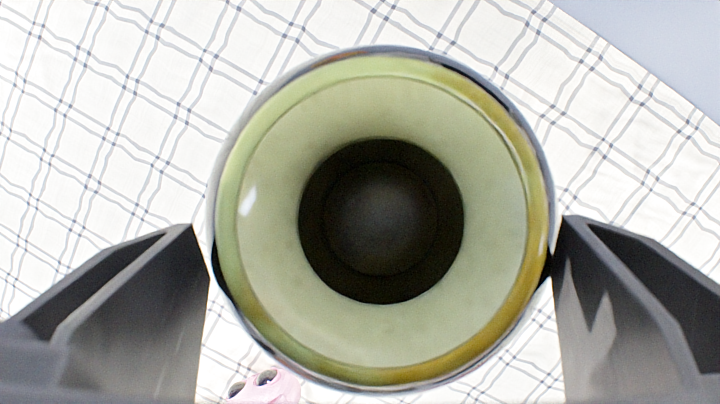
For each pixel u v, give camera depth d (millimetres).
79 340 60
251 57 356
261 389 393
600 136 353
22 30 360
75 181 399
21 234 420
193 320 95
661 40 328
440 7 335
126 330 71
